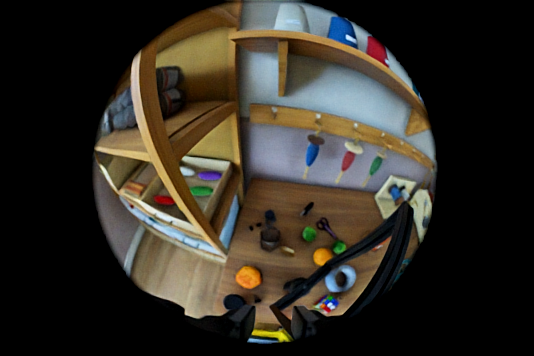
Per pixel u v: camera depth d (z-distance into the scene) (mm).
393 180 511
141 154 167
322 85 406
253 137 607
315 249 443
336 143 553
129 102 225
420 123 239
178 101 313
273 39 191
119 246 534
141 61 63
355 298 235
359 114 440
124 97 201
